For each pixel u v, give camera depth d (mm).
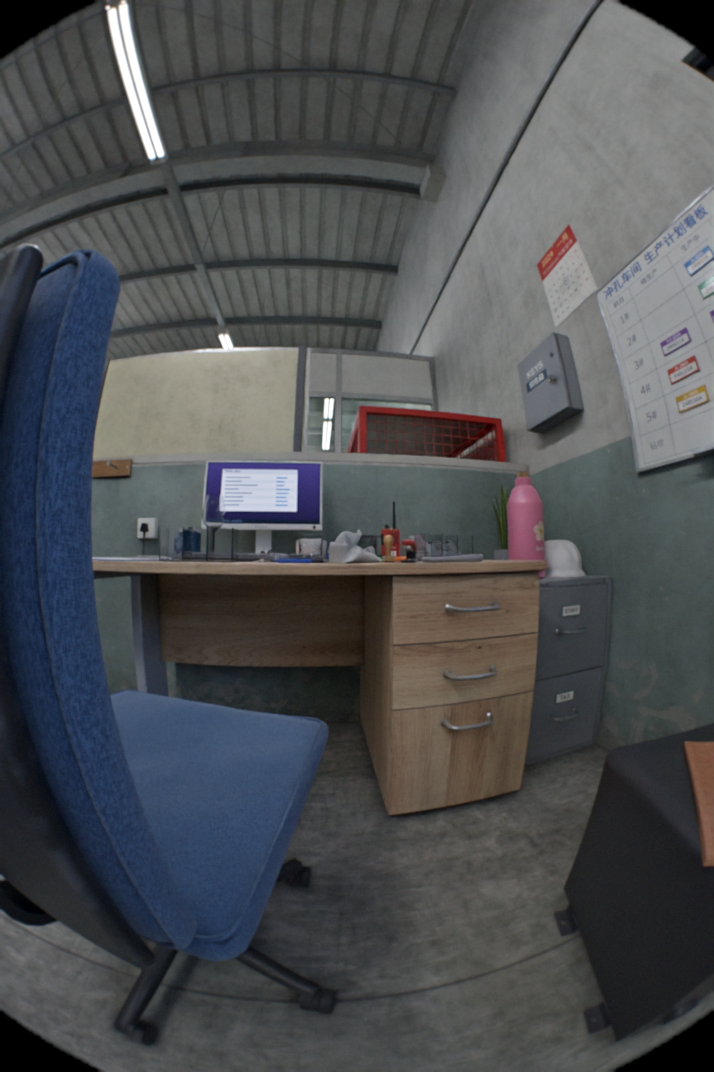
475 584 787
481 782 757
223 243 3401
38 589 95
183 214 1456
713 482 609
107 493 1288
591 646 973
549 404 1216
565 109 606
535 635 799
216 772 353
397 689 749
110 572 823
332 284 4429
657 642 784
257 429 1528
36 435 93
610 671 968
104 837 97
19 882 80
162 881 110
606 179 651
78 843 92
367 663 1141
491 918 380
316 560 809
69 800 92
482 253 1726
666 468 769
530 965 244
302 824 711
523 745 778
